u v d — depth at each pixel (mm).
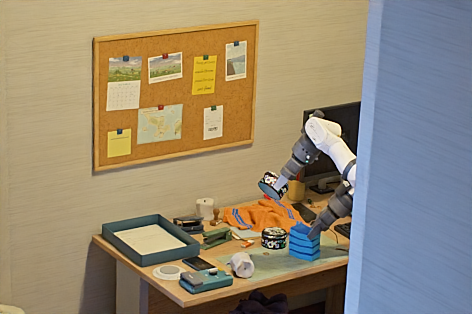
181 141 4510
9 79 4019
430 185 1912
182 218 4435
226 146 4641
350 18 4848
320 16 4750
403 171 1962
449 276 1908
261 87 4680
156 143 4444
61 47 4100
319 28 4766
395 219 1998
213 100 4541
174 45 4359
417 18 1876
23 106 4082
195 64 4439
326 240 4428
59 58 4108
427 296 1961
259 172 4807
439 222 1907
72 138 4236
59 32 4078
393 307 2040
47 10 4026
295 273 4144
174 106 4439
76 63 4154
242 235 4420
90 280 4471
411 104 1919
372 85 2965
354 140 4745
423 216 1938
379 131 1997
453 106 1839
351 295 3174
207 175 4652
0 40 3940
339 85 4923
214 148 4608
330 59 4851
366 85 2984
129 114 4333
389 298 2045
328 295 5165
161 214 4576
